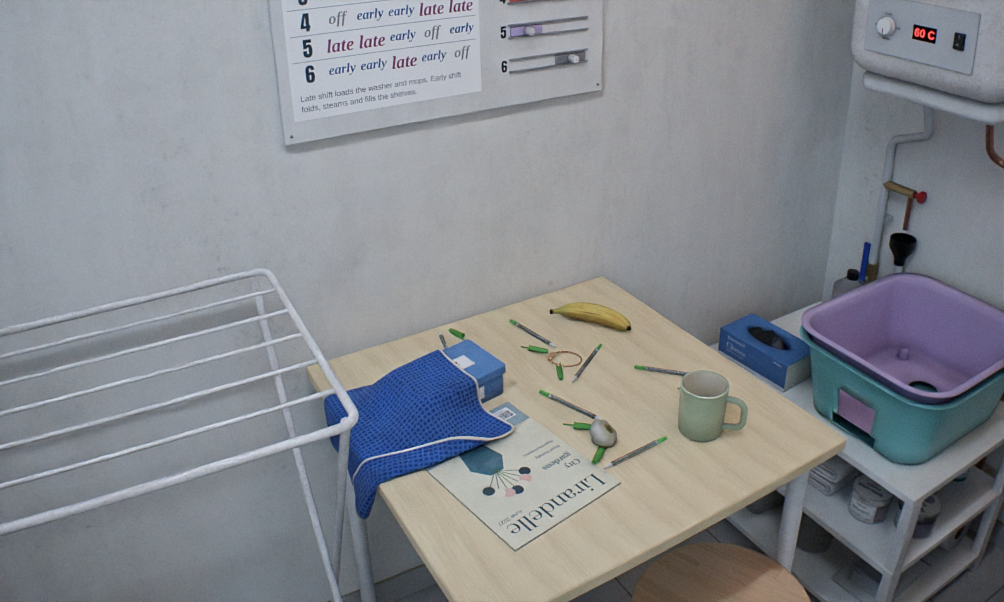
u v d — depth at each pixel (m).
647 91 1.746
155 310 1.352
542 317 1.673
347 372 1.495
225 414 1.483
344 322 1.552
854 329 1.824
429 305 1.639
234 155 1.339
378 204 1.508
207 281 1.319
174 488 1.476
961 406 1.523
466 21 1.457
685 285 2.011
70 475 1.360
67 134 1.190
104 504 0.836
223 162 1.333
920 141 1.939
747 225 2.058
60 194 1.212
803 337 1.696
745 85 1.893
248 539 1.599
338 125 1.398
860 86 2.069
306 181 1.420
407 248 1.570
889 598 1.597
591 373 1.483
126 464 1.410
